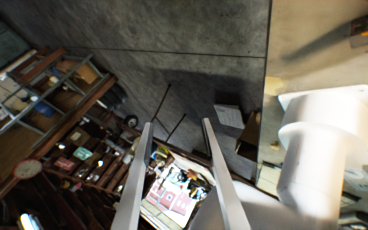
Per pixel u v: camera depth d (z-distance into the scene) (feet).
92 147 21.209
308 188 0.746
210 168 4.020
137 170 0.266
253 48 3.553
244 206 0.748
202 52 4.389
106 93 9.499
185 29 4.079
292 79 0.993
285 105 1.160
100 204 18.665
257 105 4.933
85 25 6.363
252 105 5.050
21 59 12.202
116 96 9.825
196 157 4.113
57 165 18.198
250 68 4.005
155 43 5.082
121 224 0.203
